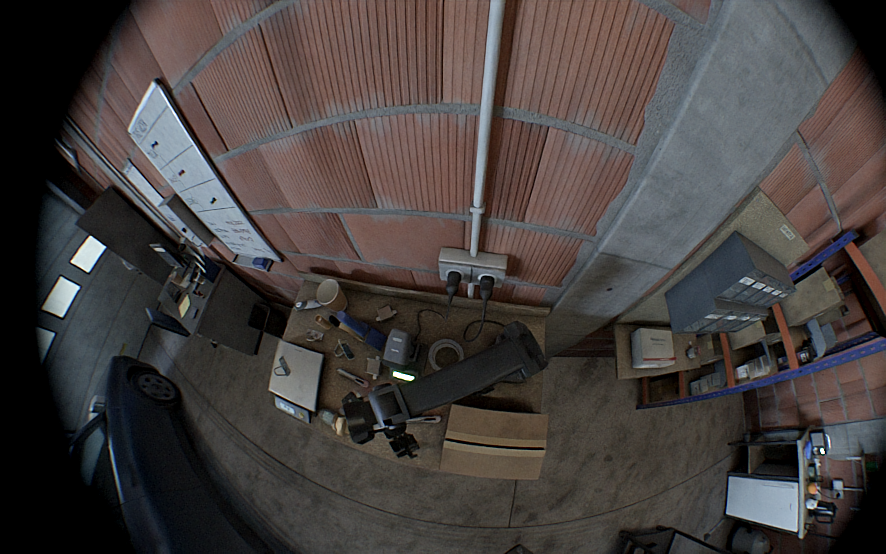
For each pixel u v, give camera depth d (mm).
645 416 1287
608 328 933
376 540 686
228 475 567
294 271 867
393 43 180
